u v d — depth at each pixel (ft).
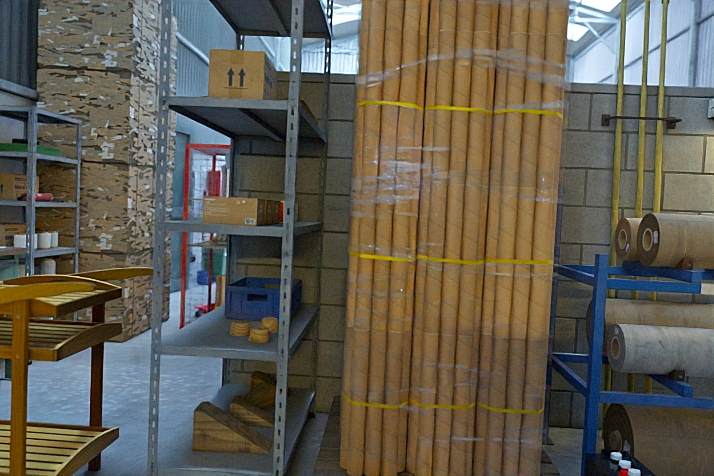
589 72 51.397
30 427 7.900
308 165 10.516
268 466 7.288
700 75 33.016
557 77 6.934
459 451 7.177
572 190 10.330
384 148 7.059
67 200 15.065
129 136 14.934
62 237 15.116
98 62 14.876
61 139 15.011
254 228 6.940
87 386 11.578
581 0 43.368
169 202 18.053
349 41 56.931
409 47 6.986
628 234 8.890
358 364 7.187
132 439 9.127
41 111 12.843
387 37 7.017
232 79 6.993
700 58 33.040
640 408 8.333
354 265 7.317
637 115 10.217
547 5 6.973
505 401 7.218
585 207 10.340
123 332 15.167
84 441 7.531
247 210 7.058
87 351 14.204
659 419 8.145
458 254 7.091
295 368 10.693
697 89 10.152
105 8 14.814
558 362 9.145
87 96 14.919
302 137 10.315
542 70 6.968
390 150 7.054
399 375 7.195
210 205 7.075
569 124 10.281
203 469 7.122
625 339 7.887
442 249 7.108
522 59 6.941
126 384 11.819
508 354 7.183
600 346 7.594
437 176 7.043
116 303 15.135
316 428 9.946
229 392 10.077
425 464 7.204
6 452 7.103
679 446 7.942
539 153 7.032
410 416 7.409
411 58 6.990
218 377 12.593
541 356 7.107
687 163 10.221
